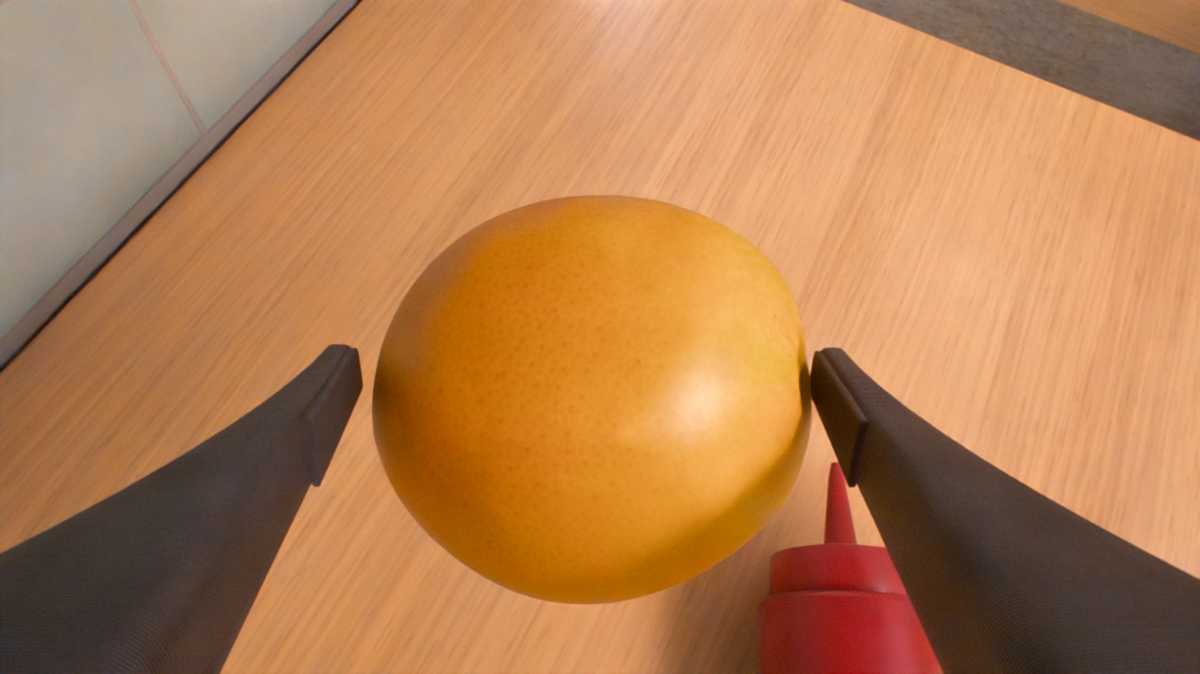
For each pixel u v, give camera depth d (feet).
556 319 0.320
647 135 1.218
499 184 1.154
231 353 1.002
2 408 0.947
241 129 1.163
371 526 0.918
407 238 1.100
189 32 1.037
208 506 0.265
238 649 0.848
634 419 0.311
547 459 0.313
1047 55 4.944
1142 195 1.242
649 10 1.344
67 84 0.909
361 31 1.270
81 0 0.880
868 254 1.149
